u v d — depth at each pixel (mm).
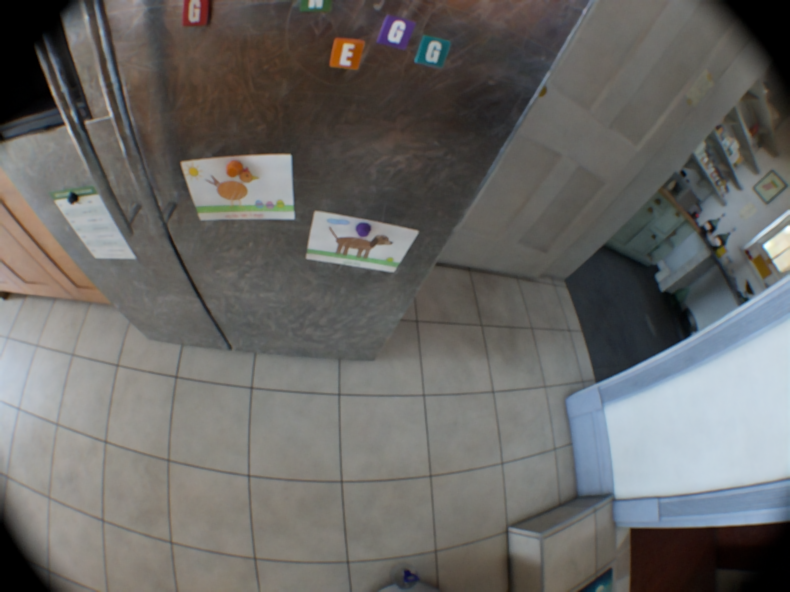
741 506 287
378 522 816
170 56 147
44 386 536
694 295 2238
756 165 1070
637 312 1968
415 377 1142
